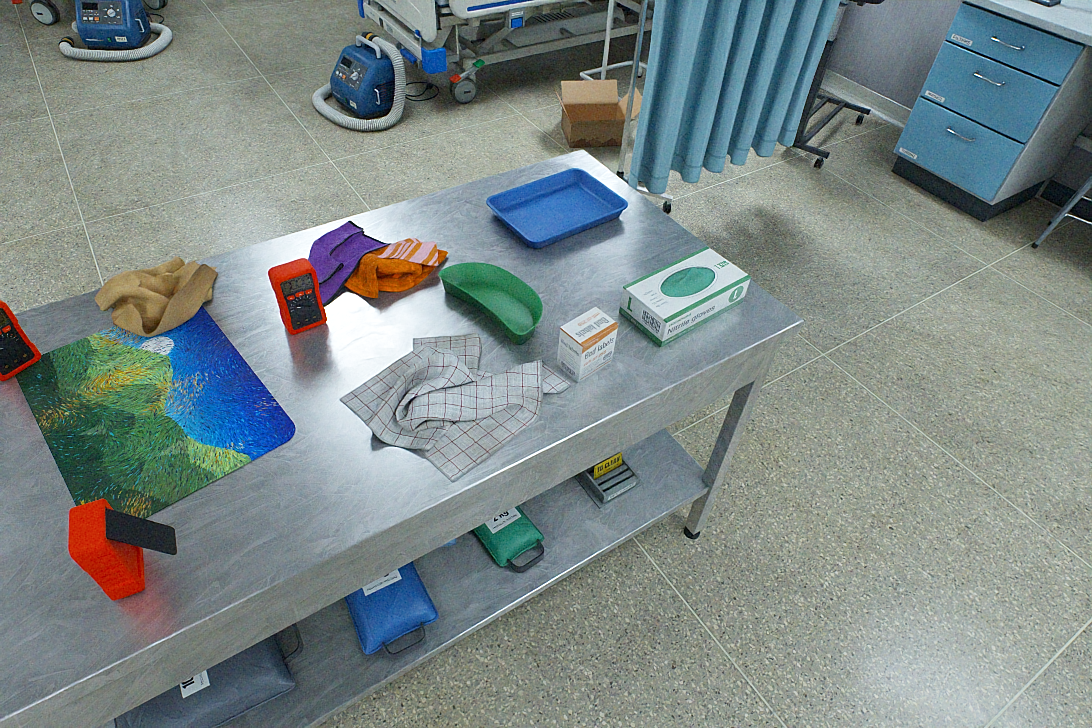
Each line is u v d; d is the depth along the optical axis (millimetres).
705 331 1366
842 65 4186
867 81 4089
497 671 1733
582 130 3559
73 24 4167
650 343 1334
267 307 1352
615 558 1969
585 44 4621
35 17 4369
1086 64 2778
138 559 954
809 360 2582
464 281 1430
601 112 3757
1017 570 2006
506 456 1128
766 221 3226
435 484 1083
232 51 4265
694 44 2375
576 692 1707
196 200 3118
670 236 1589
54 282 2680
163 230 2949
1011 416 2432
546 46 4035
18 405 1152
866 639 1838
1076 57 2706
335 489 1068
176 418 1147
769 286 2883
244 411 1165
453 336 1318
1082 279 3027
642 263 1512
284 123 3658
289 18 4685
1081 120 3149
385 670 1464
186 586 947
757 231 3165
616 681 1731
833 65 4237
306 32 4531
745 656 1791
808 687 1743
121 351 1248
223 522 1018
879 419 2391
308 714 1396
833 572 1972
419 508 1051
